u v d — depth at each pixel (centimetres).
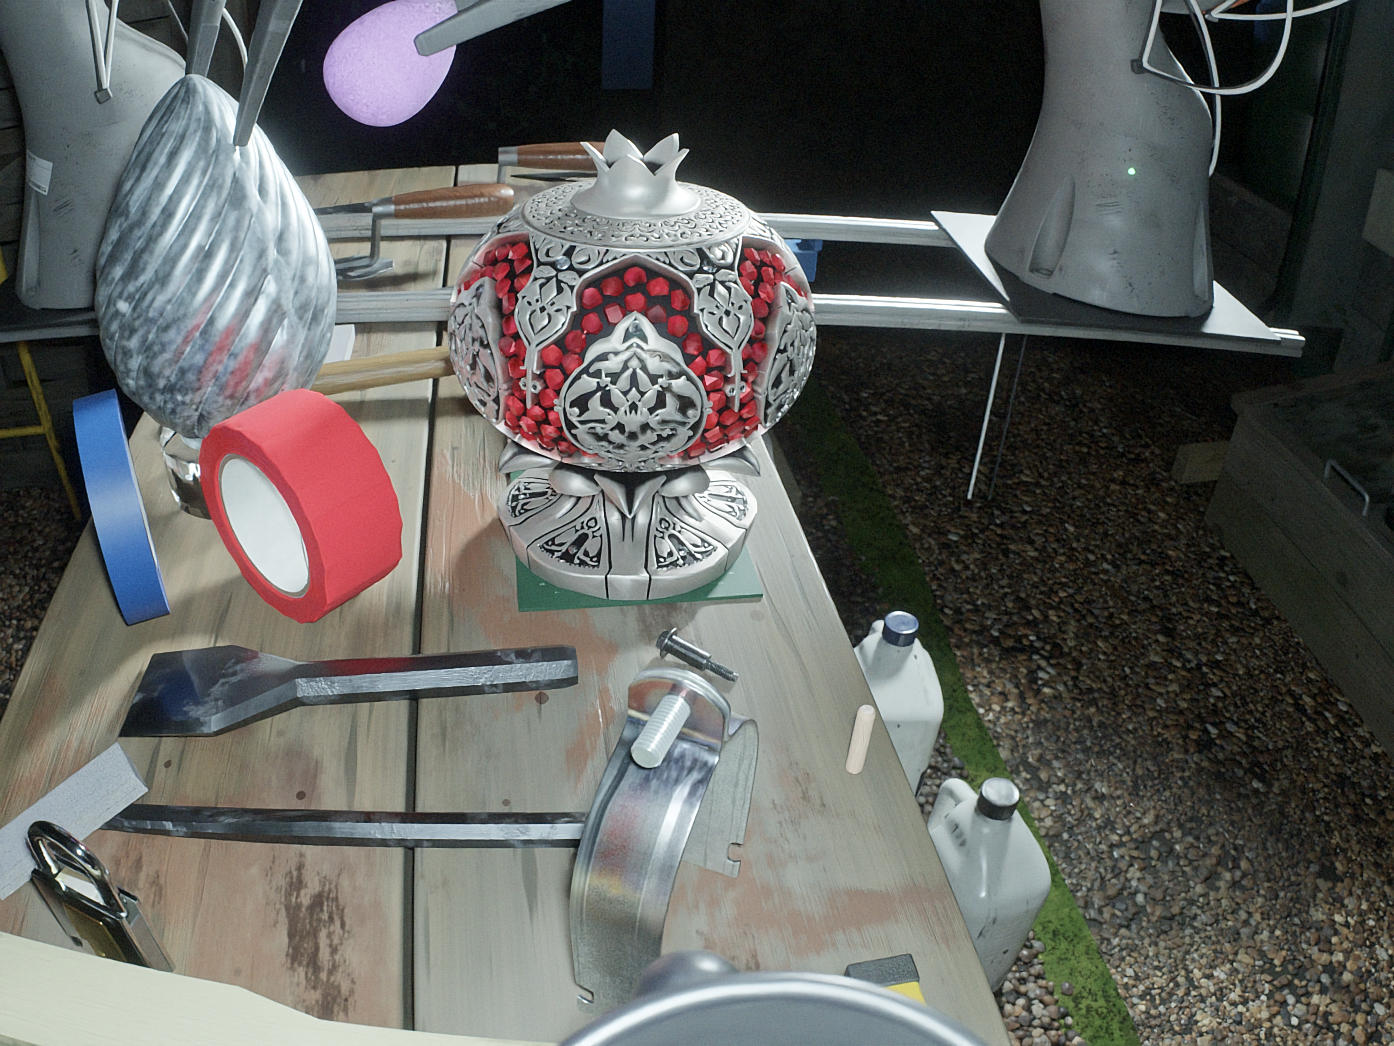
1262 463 179.4
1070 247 89.3
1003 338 124.5
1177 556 190.0
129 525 46.8
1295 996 110.1
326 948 38.5
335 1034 28.8
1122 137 83.4
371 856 42.5
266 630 53.9
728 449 52.8
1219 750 147.6
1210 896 124.9
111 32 72.2
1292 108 261.8
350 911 40.1
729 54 360.5
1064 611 175.2
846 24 358.5
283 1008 29.5
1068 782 142.9
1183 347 274.3
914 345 261.1
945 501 202.1
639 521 58.0
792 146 384.6
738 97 370.7
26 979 28.5
